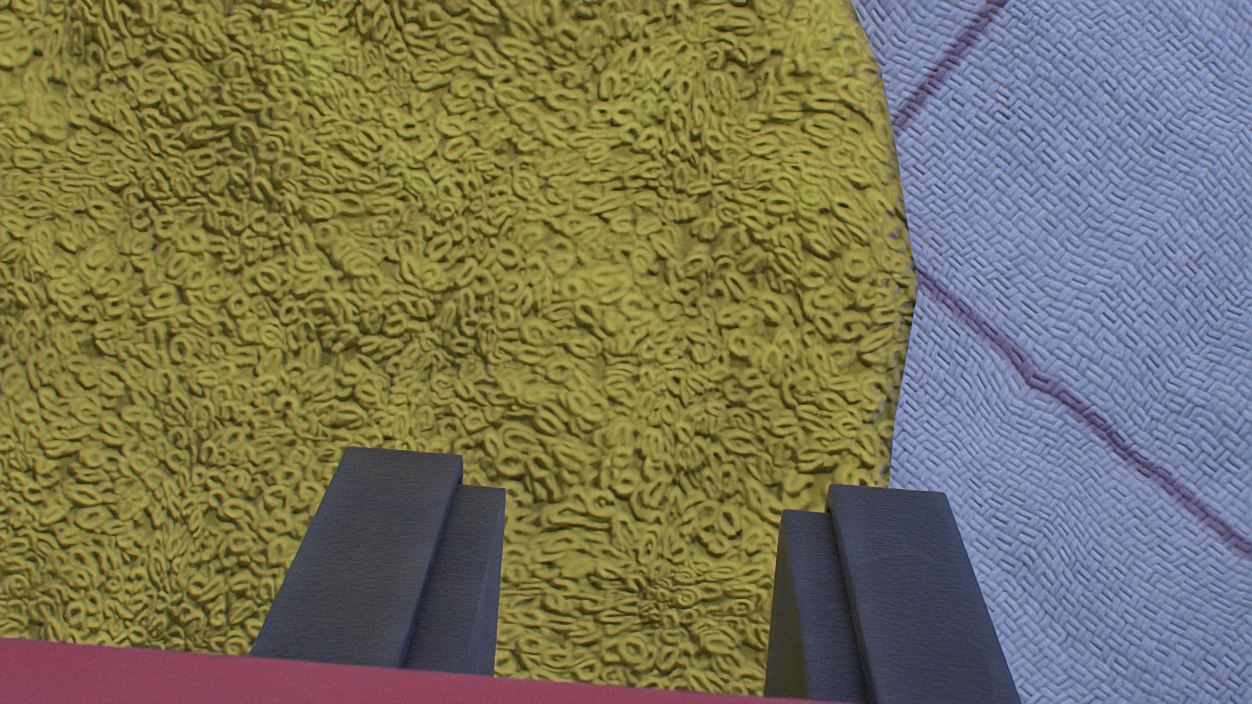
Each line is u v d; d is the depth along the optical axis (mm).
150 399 232
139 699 59
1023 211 230
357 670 62
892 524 129
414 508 125
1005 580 231
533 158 225
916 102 232
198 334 231
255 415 230
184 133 231
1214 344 227
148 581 232
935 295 232
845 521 129
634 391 225
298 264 229
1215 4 226
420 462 133
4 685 59
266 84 230
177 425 231
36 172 234
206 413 231
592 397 225
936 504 133
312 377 229
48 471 234
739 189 224
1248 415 226
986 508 231
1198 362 227
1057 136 229
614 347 225
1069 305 229
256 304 230
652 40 224
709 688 225
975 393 231
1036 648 230
